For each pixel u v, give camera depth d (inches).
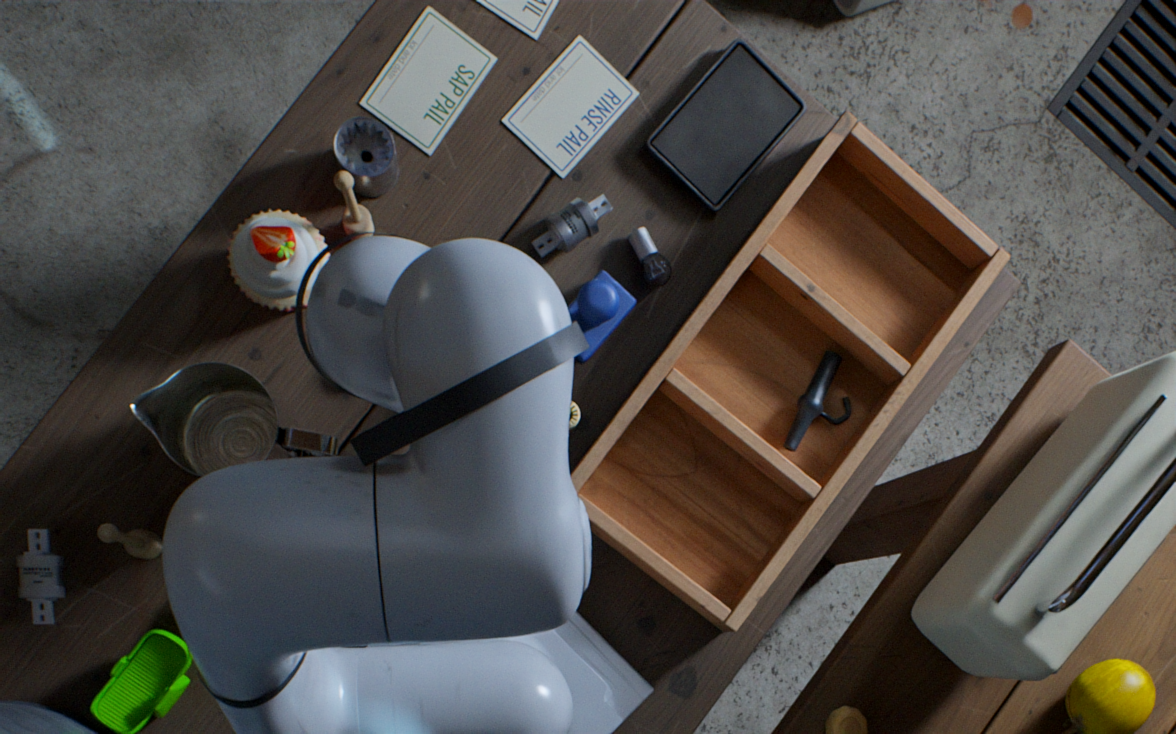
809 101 39.99
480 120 37.93
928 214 39.64
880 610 40.28
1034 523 35.19
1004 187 71.10
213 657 21.01
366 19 37.08
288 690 23.69
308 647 21.00
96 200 61.40
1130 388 36.50
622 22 38.63
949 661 40.87
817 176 39.83
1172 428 35.39
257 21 62.43
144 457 36.53
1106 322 72.89
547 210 38.50
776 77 39.20
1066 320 72.37
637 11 38.70
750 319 39.66
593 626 39.56
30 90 60.51
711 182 39.01
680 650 40.19
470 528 20.20
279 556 19.67
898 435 41.28
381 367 24.44
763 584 38.62
